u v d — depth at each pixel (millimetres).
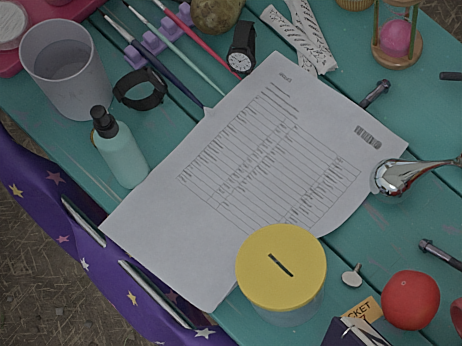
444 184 961
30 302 1696
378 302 914
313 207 951
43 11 1037
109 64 1016
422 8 1919
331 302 914
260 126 987
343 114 968
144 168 941
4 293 1703
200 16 990
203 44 1010
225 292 914
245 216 949
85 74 914
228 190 960
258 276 832
